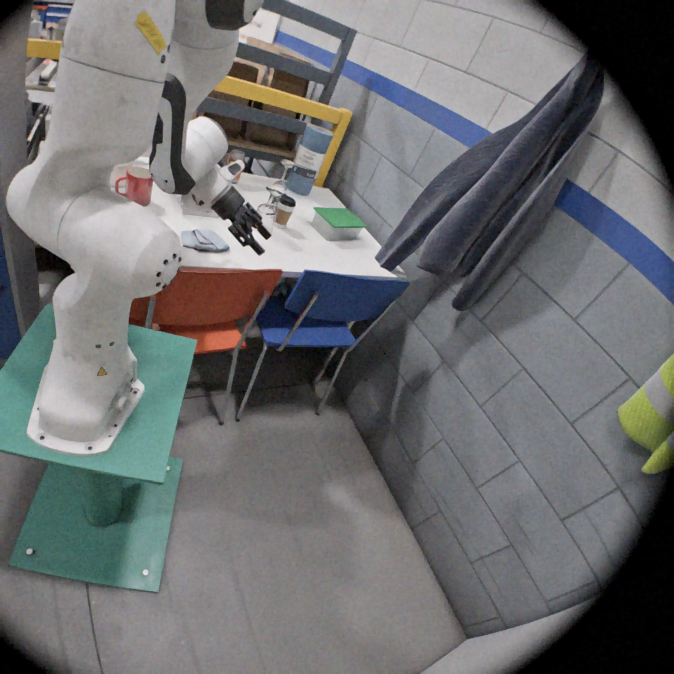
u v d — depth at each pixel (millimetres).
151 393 692
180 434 1412
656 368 723
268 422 1588
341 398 1825
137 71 321
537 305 990
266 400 1670
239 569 1134
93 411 555
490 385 1129
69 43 296
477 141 1123
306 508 1363
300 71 1484
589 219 851
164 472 594
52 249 431
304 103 1511
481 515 1150
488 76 1059
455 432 1248
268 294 983
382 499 1494
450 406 1266
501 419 1096
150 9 293
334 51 1757
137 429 631
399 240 1288
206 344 1179
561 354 934
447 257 1070
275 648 995
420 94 1310
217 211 847
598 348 848
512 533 1049
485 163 1001
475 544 1165
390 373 1523
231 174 824
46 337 698
